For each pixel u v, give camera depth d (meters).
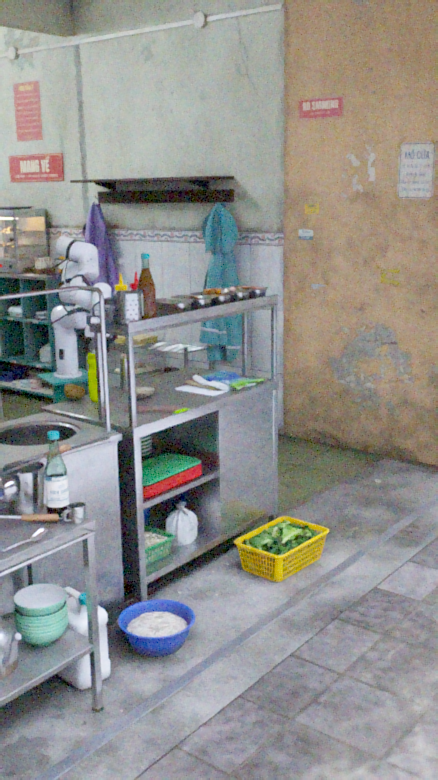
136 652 2.845
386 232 4.597
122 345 5.660
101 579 2.895
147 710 2.520
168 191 5.483
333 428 5.067
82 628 2.580
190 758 2.314
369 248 4.680
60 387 3.665
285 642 2.891
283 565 3.318
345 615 3.066
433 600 3.167
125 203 5.772
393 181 4.513
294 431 5.254
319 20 4.598
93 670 2.490
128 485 2.961
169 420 3.022
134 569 3.027
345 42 4.528
